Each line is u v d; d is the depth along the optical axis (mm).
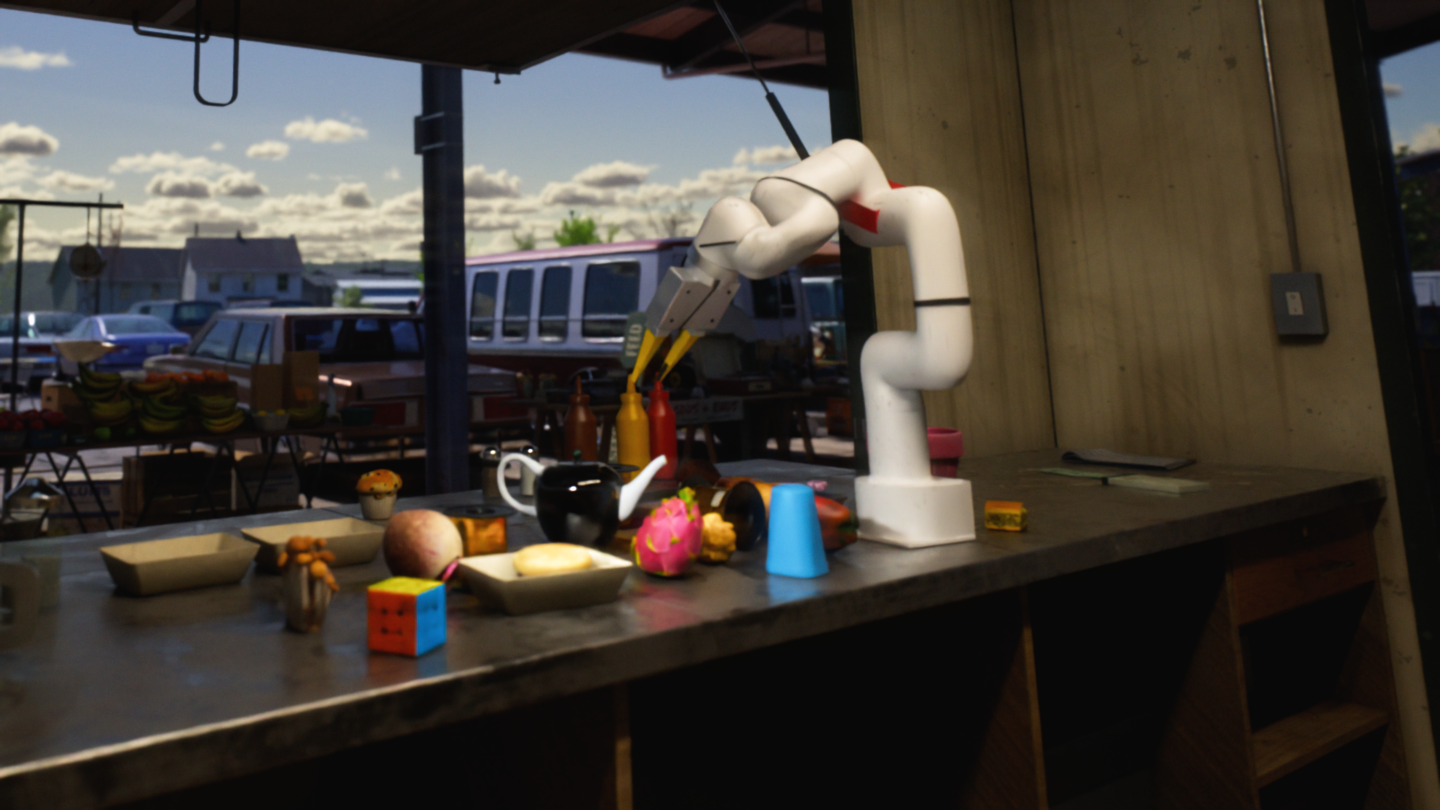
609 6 2815
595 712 1152
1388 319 2146
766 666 1856
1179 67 2490
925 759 1612
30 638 1049
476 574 1240
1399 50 15616
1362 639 2129
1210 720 1824
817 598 1265
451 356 6848
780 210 1582
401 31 2948
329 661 1047
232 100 2471
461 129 7135
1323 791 2160
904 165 2491
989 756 1536
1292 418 2265
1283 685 2227
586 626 1154
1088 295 2614
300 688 970
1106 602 1970
